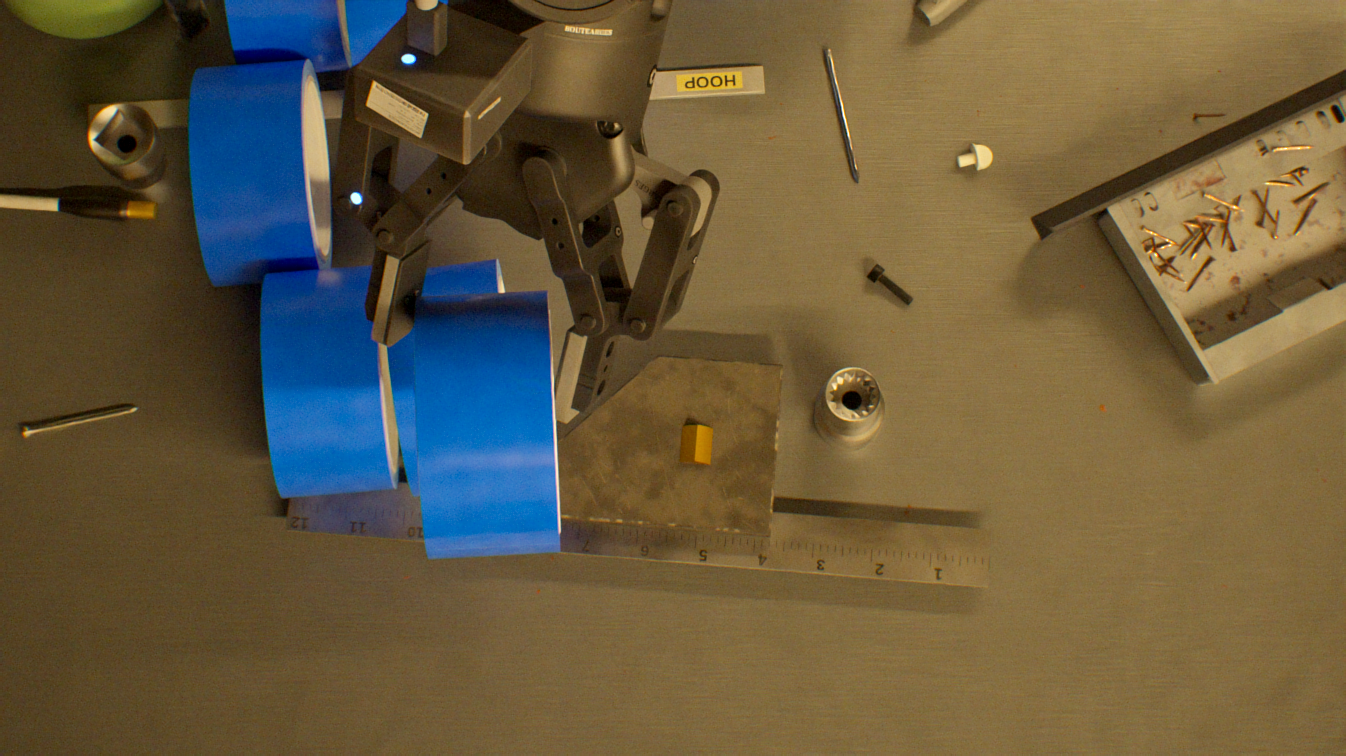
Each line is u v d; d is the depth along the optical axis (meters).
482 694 1.213
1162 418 1.247
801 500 1.237
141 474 1.244
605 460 1.221
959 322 1.261
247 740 1.208
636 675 1.215
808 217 1.276
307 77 1.224
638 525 1.217
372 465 1.173
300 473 1.172
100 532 1.236
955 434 1.245
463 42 0.889
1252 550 1.228
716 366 1.233
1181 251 1.260
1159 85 1.293
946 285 1.266
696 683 1.214
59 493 1.241
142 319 1.265
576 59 0.933
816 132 1.288
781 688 1.213
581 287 0.982
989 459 1.242
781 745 1.205
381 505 1.226
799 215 1.276
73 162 1.288
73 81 1.299
